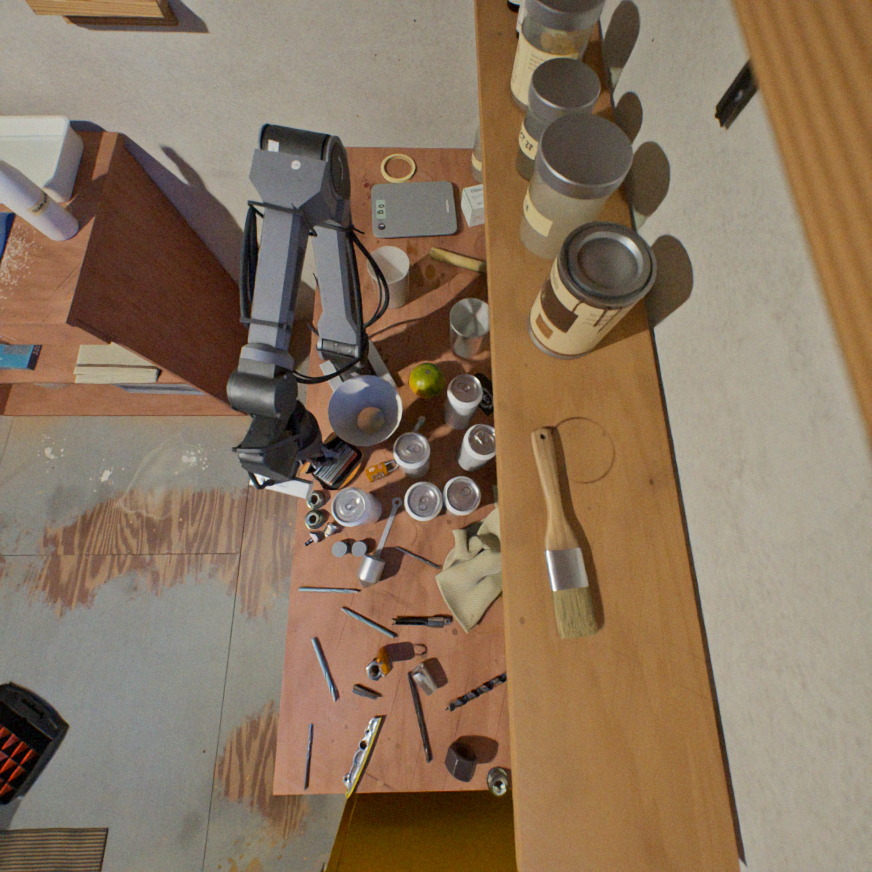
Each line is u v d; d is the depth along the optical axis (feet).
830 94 0.205
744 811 0.939
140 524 5.069
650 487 1.145
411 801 2.127
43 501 5.118
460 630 2.136
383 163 2.962
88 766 4.368
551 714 0.986
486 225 1.408
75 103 2.833
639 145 1.397
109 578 4.889
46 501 5.119
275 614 4.822
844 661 0.712
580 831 0.923
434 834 1.903
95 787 4.319
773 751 0.860
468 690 2.061
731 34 0.973
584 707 0.992
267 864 4.175
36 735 4.372
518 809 0.933
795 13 0.224
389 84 2.724
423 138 3.112
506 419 1.191
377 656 2.093
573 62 1.196
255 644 4.730
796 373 0.804
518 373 1.232
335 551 2.174
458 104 2.859
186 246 3.922
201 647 4.708
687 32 1.138
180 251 3.827
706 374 1.064
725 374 0.996
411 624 2.096
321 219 1.274
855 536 0.693
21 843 4.150
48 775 4.338
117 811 4.267
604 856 0.912
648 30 1.338
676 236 1.190
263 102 2.835
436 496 1.807
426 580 2.200
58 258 2.701
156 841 4.205
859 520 0.687
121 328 3.088
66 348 4.111
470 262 2.672
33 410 5.144
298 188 1.159
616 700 0.997
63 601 4.807
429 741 1.996
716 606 1.029
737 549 0.958
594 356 1.254
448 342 2.598
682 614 1.055
